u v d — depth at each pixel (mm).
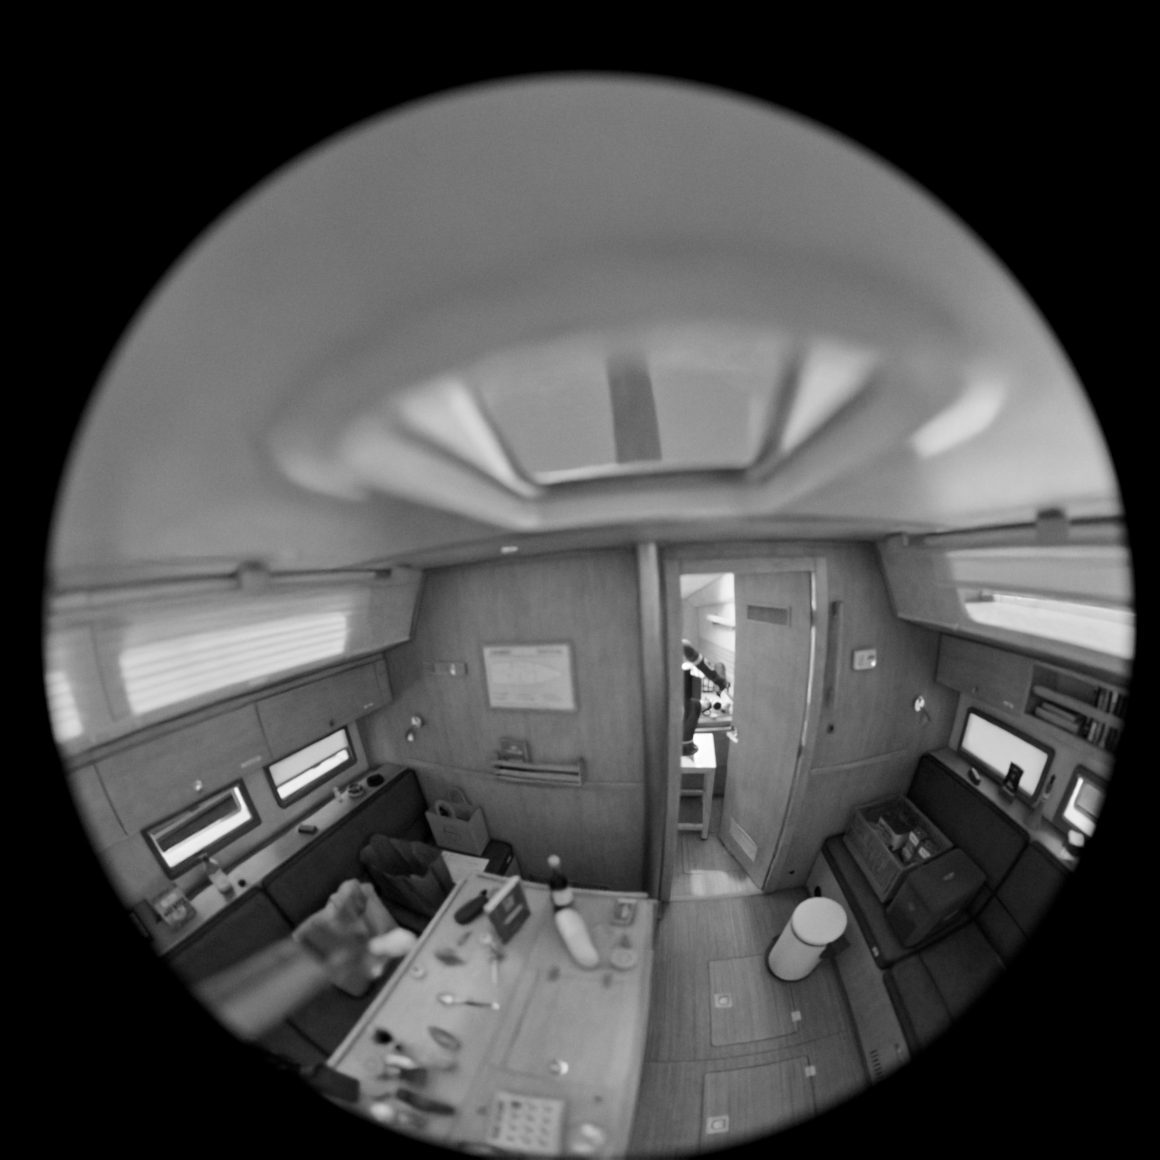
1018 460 112
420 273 67
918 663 1035
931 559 725
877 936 532
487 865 1340
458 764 1534
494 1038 355
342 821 1044
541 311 96
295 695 963
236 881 482
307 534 404
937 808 813
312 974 154
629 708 1322
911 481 284
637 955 658
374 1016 318
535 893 951
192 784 432
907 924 456
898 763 1096
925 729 1046
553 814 1466
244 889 465
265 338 60
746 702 1645
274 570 644
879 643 1077
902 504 407
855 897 779
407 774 1538
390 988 434
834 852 1083
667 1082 347
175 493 120
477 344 110
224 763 583
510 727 1439
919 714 1051
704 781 2285
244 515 238
